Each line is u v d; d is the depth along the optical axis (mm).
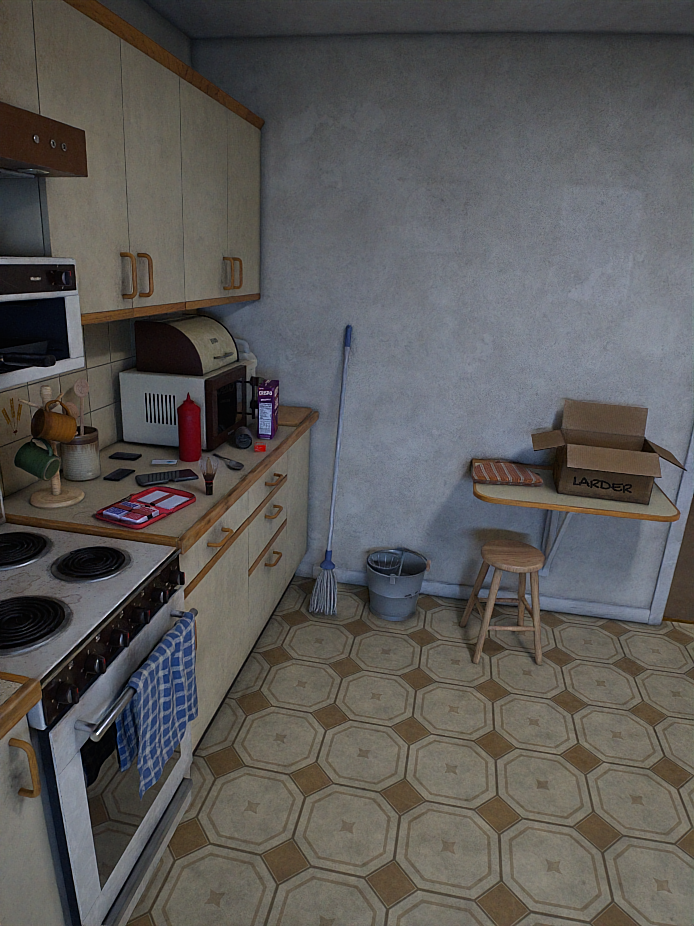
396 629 2784
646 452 2304
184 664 1450
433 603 3014
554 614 2959
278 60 2486
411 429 2857
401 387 2806
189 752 1707
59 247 1383
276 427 2490
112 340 2195
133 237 1689
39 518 1610
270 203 2670
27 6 1188
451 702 2324
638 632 2832
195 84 1945
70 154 1218
